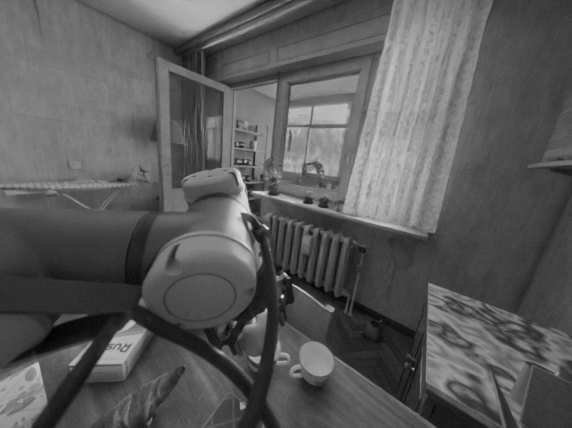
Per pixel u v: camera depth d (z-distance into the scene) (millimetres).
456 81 988
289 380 470
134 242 113
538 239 1044
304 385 463
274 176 1968
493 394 457
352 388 467
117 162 2215
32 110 1685
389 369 1220
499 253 1139
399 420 416
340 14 1495
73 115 1876
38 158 1768
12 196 1703
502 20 1025
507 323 691
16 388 402
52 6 1647
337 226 1724
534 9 961
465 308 747
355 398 447
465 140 1166
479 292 1212
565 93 937
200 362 490
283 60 1835
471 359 540
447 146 1040
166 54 2350
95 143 2039
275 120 2125
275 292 120
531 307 1011
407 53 1085
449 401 435
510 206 1090
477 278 1210
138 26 2047
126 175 2307
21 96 1627
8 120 1604
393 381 1153
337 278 1598
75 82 1840
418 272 1396
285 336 586
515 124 1042
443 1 973
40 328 94
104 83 1992
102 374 423
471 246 1208
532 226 1051
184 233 119
